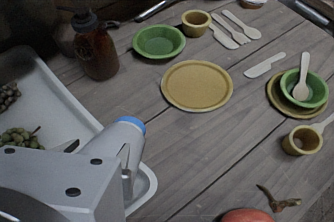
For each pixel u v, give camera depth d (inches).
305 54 20.32
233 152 17.18
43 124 14.62
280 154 17.88
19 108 14.61
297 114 19.56
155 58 18.14
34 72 16.23
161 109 17.57
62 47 16.06
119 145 8.35
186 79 19.02
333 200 47.56
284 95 18.88
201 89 18.88
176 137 16.80
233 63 21.07
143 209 13.80
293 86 20.52
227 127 18.05
